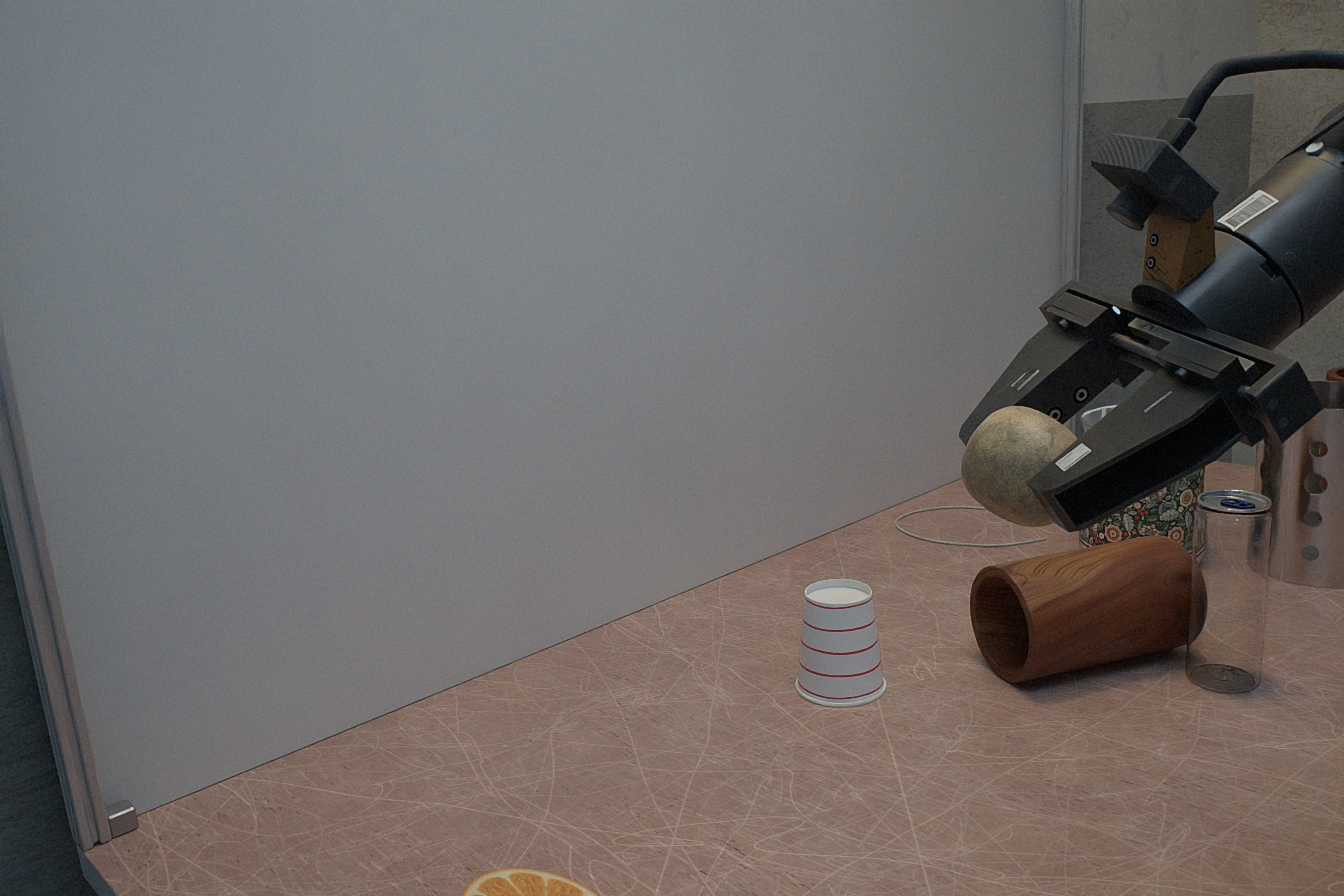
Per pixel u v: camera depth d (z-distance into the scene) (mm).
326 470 942
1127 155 460
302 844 830
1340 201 468
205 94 834
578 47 1046
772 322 1272
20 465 771
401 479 990
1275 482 1159
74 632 829
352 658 984
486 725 984
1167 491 1180
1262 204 479
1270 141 2116
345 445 950
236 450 889
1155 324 498
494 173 1006
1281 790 818
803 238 1285
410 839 828
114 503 834
